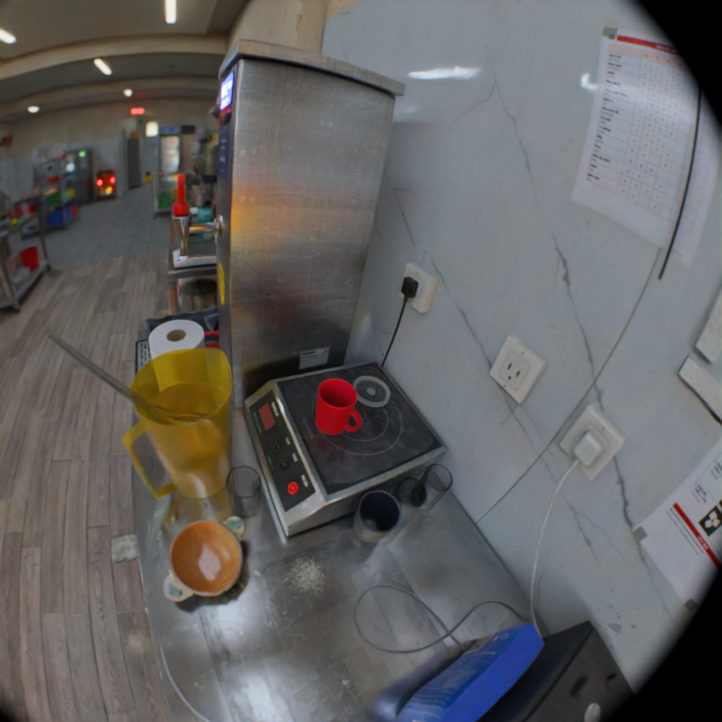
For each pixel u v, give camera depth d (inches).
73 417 58.29
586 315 13.09
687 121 4.03
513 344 17.33
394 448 23.35
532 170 14.46
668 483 7.62
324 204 22.05
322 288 26.51
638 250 9.25
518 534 18.07
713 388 5.33
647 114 6.12
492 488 20.88
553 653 8.45
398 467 22.03
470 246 20.86
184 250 22.73
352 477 20.79
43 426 53.57
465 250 21.39
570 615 11.99
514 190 16.17
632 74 5.79
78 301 99.38
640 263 9.28
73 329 84.89
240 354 26.64
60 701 14.97
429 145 22.17
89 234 169.67
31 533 34.45
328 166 20.36
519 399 17.18
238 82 14.59
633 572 8.40
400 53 21.52
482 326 21.03
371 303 34.68
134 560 38.54
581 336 13.57
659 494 8.06
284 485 21.24
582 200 11.82
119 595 32.94
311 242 23.50
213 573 16.77
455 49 16.19
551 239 14.51
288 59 14.40
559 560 14.17
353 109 18.34
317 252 24.25
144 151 391.22
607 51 6.41
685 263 6.65
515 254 17.30
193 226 22.02
